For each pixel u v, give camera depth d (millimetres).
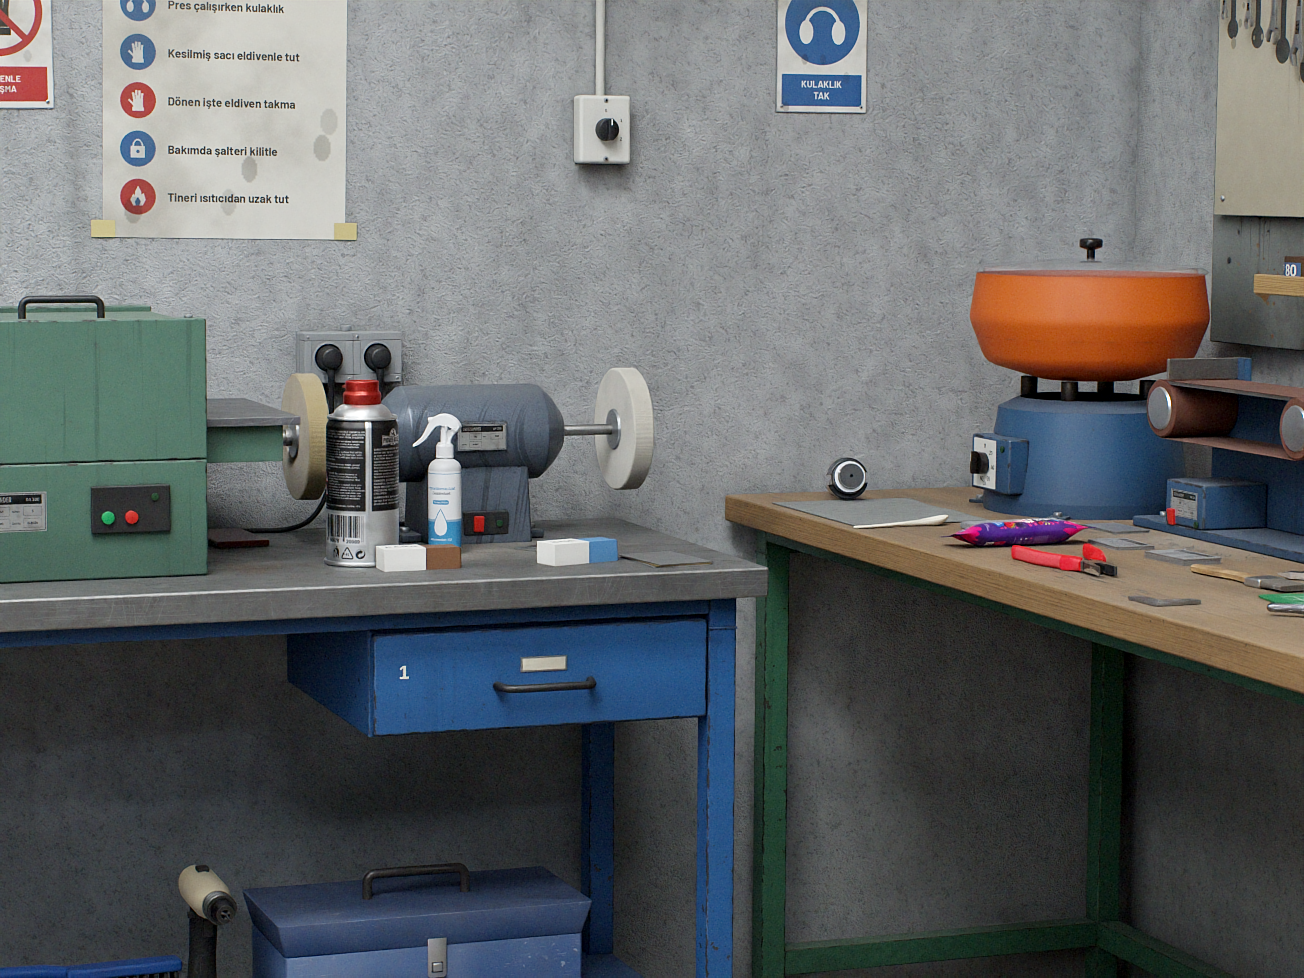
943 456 4700
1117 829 4776
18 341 3720
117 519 3778
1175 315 4231
